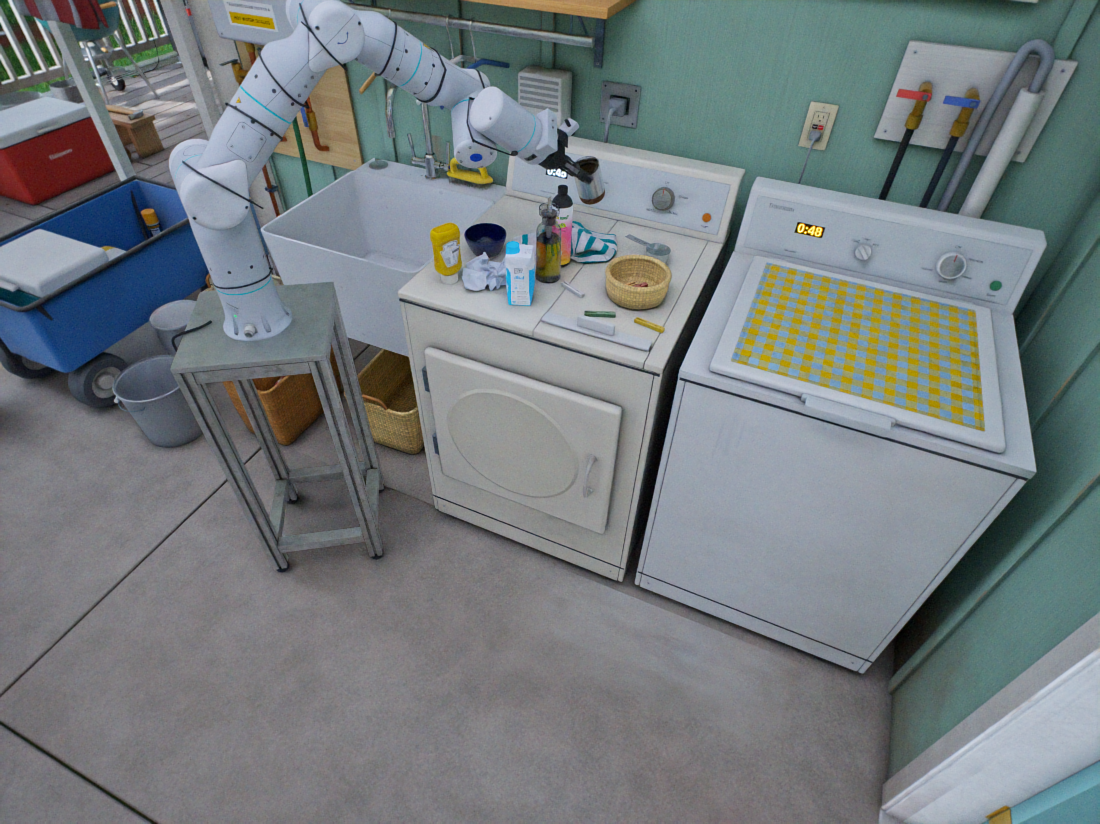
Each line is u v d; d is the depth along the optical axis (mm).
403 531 2155
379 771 1626
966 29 1425
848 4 1484
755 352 1384
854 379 1325
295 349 1492
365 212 2302
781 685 1803
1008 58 1413
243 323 1492
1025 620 1231
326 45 1169
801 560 1603
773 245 1696
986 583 1412
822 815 1574
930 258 1569
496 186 2139
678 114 1796
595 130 1925
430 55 1364
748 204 1685
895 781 1553
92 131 3932
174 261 2602
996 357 1428
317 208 2093
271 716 1717
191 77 2346
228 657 1832
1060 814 1214
